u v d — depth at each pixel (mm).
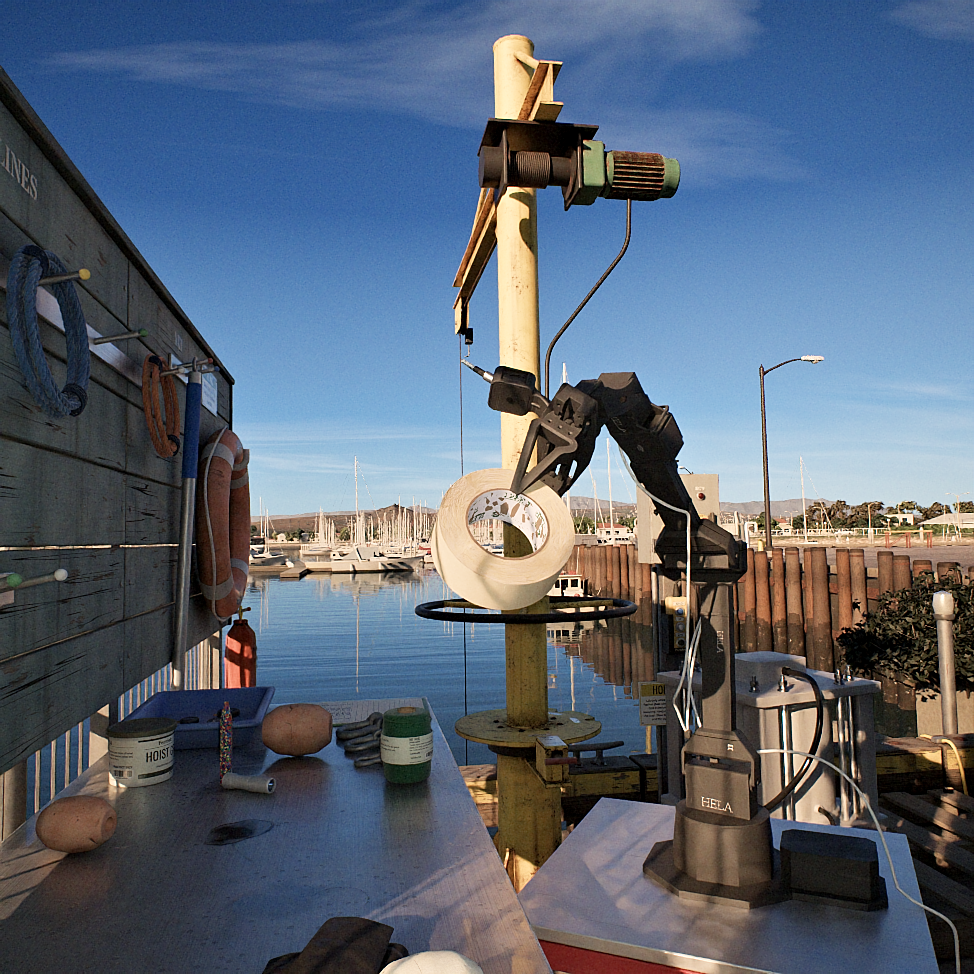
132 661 1655
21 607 1105
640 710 3049
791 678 2159
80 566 1344
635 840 1178
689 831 1037
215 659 2815
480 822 1037
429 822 1040
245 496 2714
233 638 2742
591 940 897
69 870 906
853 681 2138
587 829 1226
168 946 731
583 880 1044
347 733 1470
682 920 931
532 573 702
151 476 1815
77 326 1176
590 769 3216
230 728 1222
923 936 885
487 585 697
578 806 3186
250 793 1173
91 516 1399
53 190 1234
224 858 933
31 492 1139
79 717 1331
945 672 4344
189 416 2037
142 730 1230
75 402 1123
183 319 2109
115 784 1217
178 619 2002
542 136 2404
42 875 894
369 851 947
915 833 2889
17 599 1092
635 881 1038
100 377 1454
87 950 727
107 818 956
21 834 1022
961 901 2354
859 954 849
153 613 1830
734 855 1003
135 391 1691
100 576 1450
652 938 891
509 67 2699
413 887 847
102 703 1453
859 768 2096
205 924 772
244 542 2709
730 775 1048
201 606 2404
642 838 1185
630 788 3225
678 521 1003
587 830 1221
